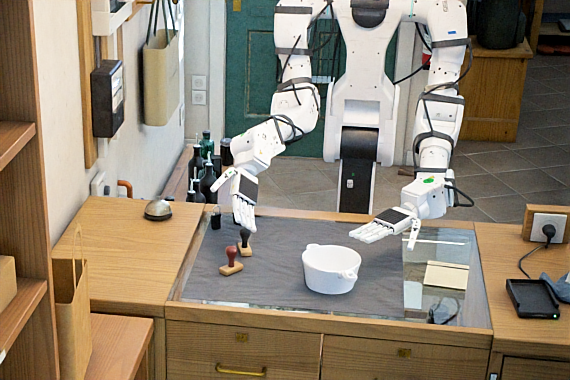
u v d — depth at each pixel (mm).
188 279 2592
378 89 3011
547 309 2378
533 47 7720
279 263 2662
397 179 5558
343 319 2392
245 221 2604
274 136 2756
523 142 6038
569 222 2704
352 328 2390
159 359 2556
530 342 2290
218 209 2989
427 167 2712
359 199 3218
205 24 5636
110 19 2991
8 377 2054
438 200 2619
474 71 5901
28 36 1712
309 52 2986
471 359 2362
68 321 2057
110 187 3465
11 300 1849
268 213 2955
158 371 2574
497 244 2737
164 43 3959
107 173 3408
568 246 2716
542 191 5369
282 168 5744
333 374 2464
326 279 2474
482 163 5746
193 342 2511
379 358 2415
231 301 2482
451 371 2388
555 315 2363
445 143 2775
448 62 2850
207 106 5851
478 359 2358
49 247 1908
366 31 2923
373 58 2962
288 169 5728
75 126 2979
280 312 2429
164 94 3735
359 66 2987
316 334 2423
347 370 2450
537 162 5742
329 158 3160
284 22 2933
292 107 2949
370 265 2640
